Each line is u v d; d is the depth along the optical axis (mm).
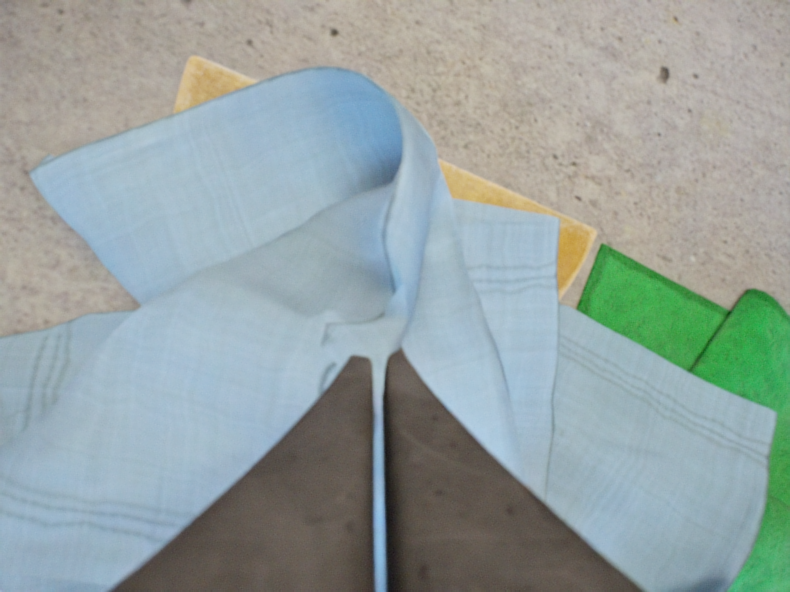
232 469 115
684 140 212
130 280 140
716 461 169
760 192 218
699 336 202
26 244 155
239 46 176
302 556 59
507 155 194
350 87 124
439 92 190
